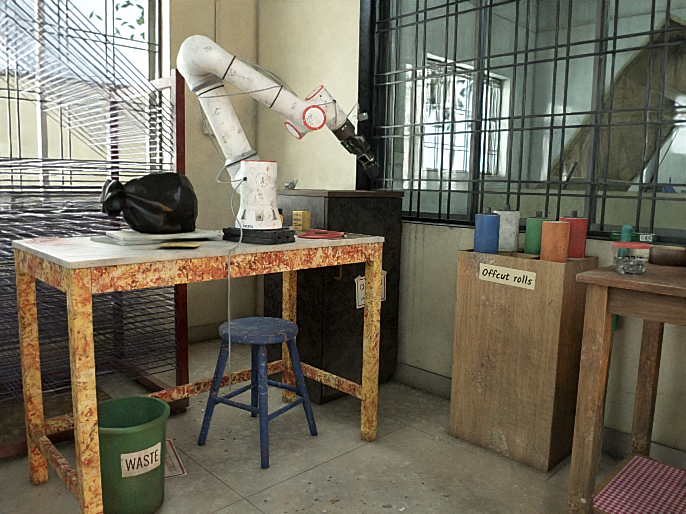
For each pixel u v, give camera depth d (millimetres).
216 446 2019
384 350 2634
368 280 2023
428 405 2449
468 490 1759
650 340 1655
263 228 1699
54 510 1584
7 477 1749
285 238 1721
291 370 2432
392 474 1852
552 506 1671
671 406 1850
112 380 2653
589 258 1923
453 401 2139
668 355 1847
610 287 1285
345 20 2832
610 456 1993
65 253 1386
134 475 1523
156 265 1411
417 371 2648
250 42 3360
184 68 1704
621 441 1971
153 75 3125
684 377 1814
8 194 1863
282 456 1959
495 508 1659
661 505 1408
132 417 1710
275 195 1740
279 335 1919
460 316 2087
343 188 2936
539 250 2031
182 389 2080
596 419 1328
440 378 2550
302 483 1783
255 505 1651
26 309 1648
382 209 2513
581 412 1345
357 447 2041
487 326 2004
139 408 1711
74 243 1599
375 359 2061
